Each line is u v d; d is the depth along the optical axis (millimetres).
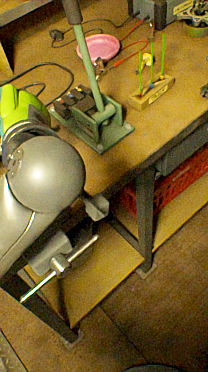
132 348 1293
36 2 827
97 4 1113
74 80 884
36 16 1021
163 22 954
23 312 1422
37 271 523
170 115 767
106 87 852
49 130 337
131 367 1254
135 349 1289
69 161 278
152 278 1444
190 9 924
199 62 868
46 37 1026
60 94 847
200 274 1431
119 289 1433
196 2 906
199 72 844
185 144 849
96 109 764
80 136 745
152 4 931
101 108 686
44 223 316
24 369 1290
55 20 1075
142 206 971
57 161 272
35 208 288
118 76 873
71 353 1307
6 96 389
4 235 310
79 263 1287
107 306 1397
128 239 1375
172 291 1403
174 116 763
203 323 1316
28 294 505
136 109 792
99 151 711
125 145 728
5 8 824
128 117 779
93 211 379
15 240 316
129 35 980
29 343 1346
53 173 270
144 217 1018
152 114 775
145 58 879
